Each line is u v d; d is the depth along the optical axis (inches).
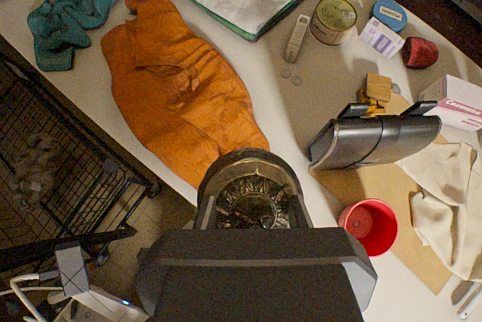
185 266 4.79
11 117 59.91
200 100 22.54
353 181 23.39
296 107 24.75
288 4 25.38
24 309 51.46
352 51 25.89
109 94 24.96
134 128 22.53
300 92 25.03
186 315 3.86
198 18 26.48
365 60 25.72
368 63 25.67
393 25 25.15
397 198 23.11
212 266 4.78
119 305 9.21
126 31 25.03
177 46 23.86
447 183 22.86
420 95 24.51
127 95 23.03
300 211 7.04
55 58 25.42
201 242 5.24
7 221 55.18
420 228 21.74
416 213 22.15
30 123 59.60
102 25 26.42
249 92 25.00
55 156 39.97
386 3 25.66
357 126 15.35
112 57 22.99
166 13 24.38
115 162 29.28
